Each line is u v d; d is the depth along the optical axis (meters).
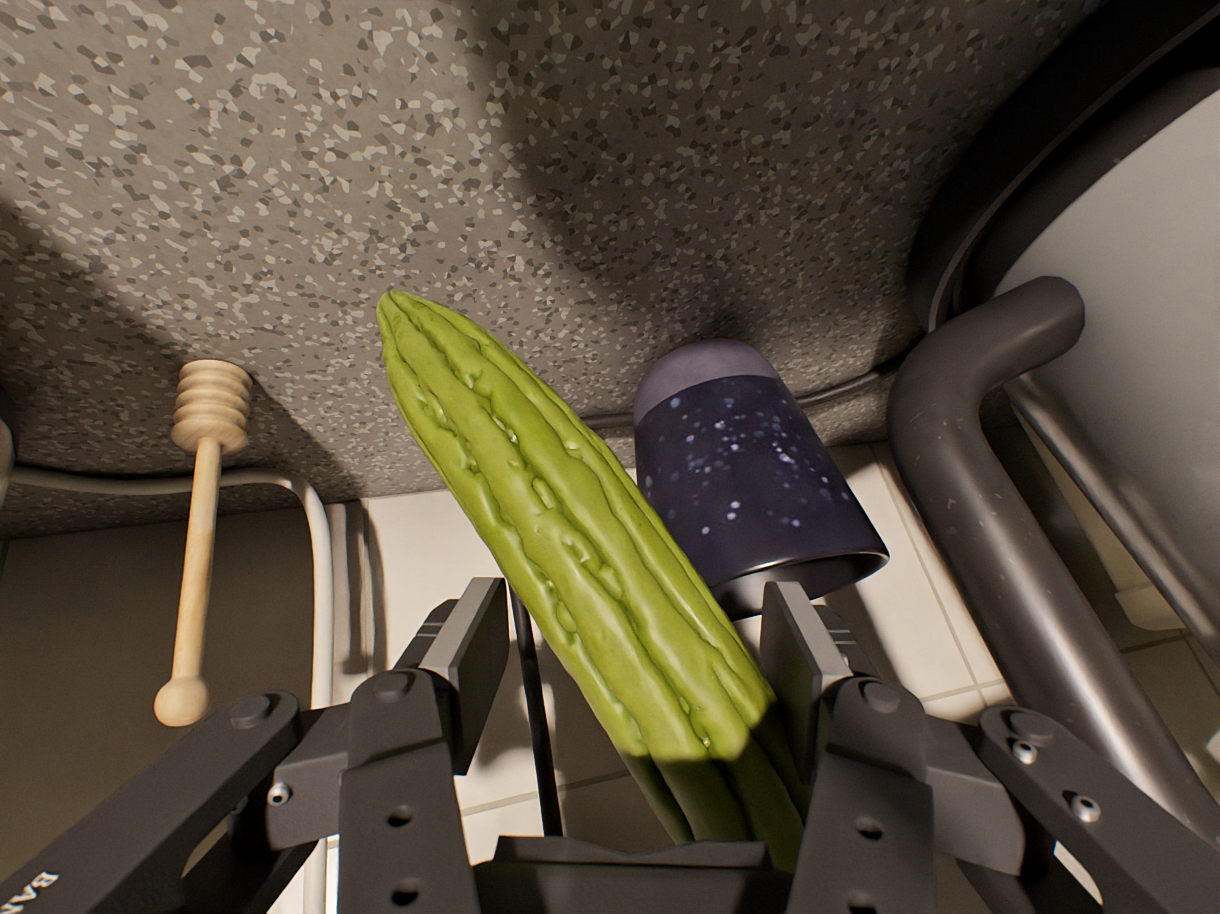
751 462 0.195
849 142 0.165
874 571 0.220
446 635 0.106
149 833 0.065
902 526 0.345
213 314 0.173
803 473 0.194
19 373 0.178
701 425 0.208
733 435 0.202
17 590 0.252
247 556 0.275
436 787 0.065
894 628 0.315
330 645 0.213
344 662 0.261
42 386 0.184
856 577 0.230
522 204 0.161
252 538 0.279
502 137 0.143
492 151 0.145
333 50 0.119
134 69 0.115
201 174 0.136
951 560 0.141
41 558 0.259
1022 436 0.395
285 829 0.084
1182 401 0.143
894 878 0.055
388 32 0.118
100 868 0.061
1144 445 0.154
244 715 0.082
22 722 0.232
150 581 0.263
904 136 0.167
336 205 0.150
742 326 0.233
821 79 0.146
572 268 0.186
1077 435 0.175
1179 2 0.131
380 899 0.053
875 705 0.085
